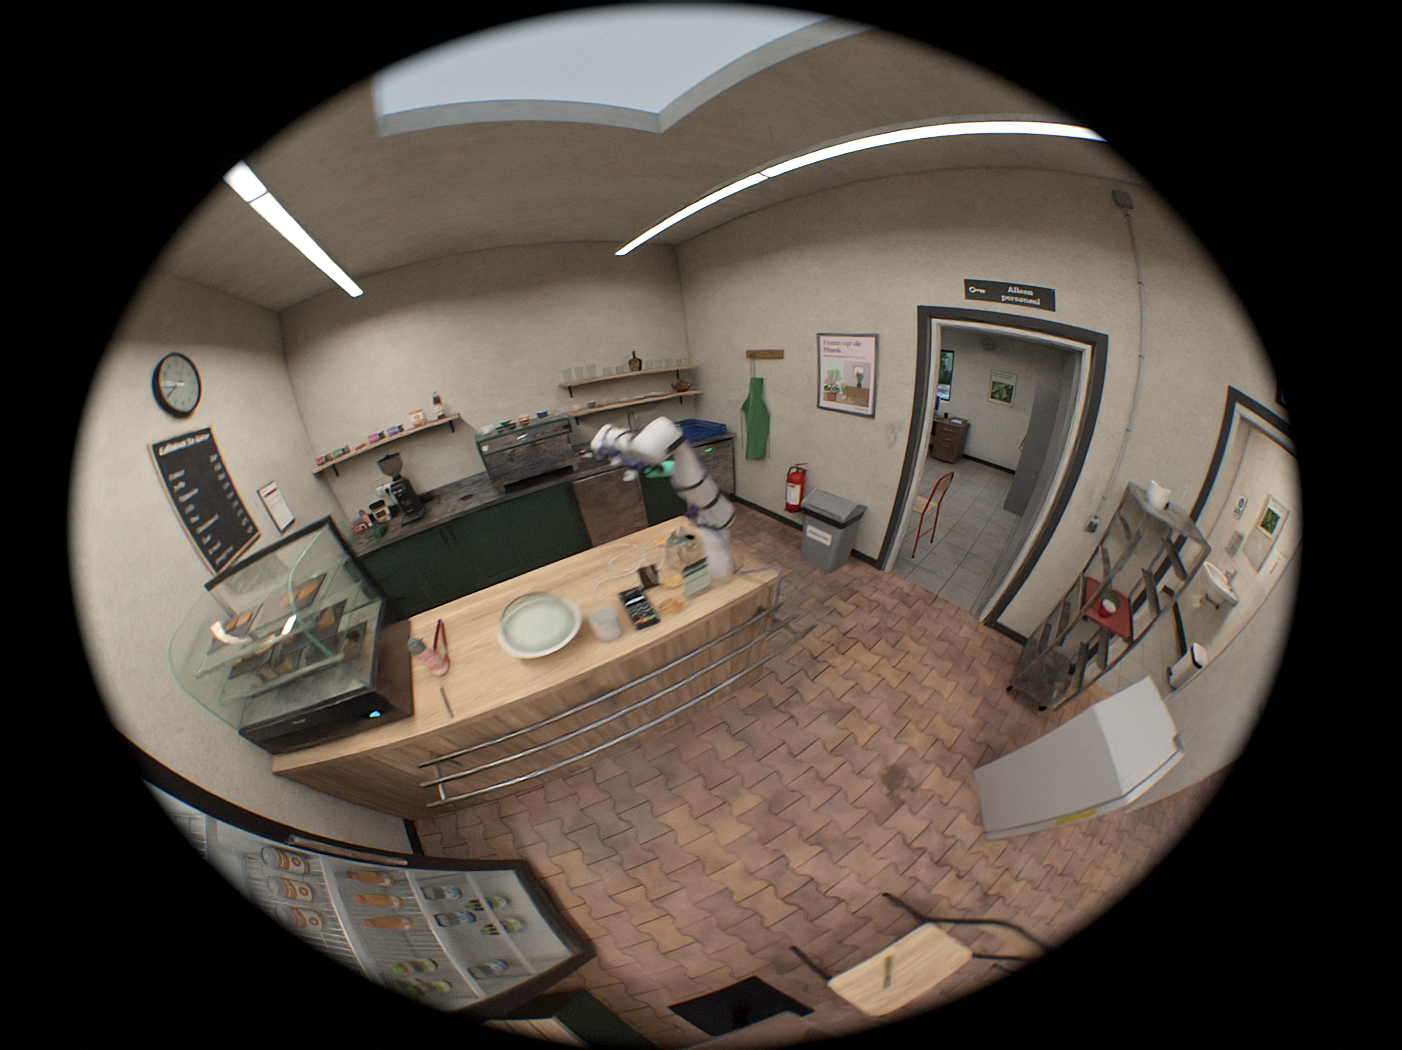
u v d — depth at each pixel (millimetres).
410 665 879
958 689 1337
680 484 876
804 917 445
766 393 2577
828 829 849
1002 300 845
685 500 3207
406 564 1977
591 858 793
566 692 906
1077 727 438
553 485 2416
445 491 2450
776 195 1246
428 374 1935
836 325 1747
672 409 3339
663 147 694
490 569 2421
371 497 2070
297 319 978
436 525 2016
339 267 644
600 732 1147
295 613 425
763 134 555
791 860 739
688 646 1134
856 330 1658
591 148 631
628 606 1086
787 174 942
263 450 941
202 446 417
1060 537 1113
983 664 1424
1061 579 1145
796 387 2301
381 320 1466
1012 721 1024
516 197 962
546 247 1828
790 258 1655
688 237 2132
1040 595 1285
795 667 1726
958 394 4111
